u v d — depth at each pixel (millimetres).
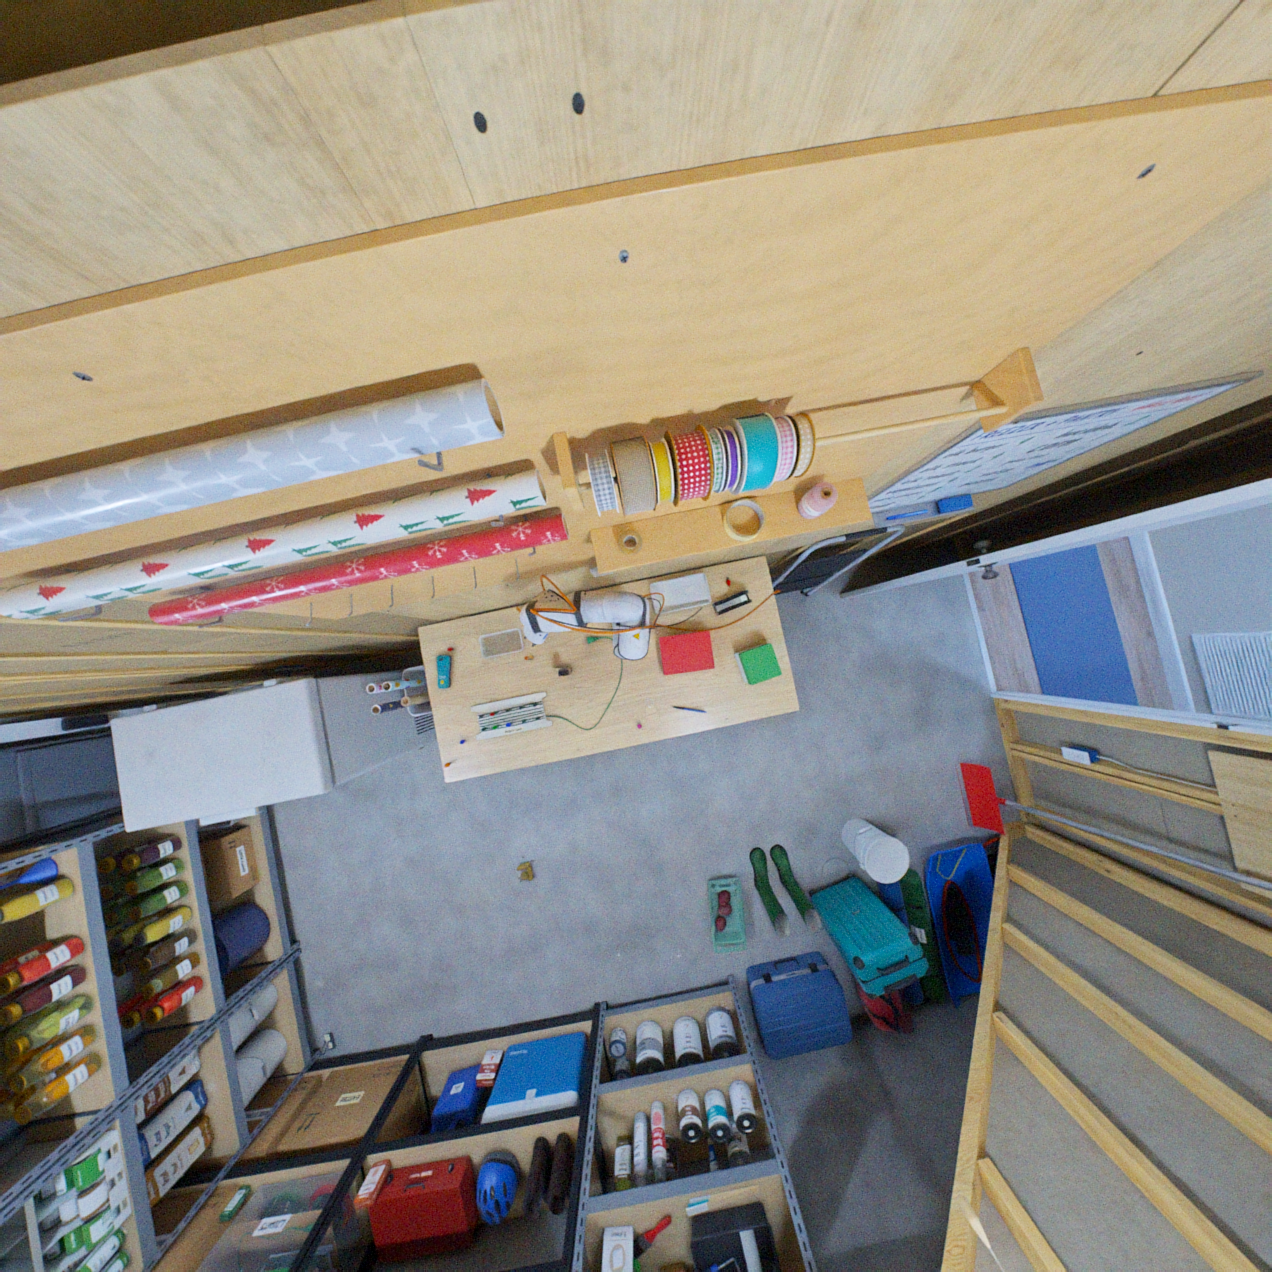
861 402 431
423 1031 2073
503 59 139
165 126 136
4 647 701
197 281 183
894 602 2207
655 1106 1599
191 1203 1492
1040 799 2071
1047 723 1955
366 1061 1972
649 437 420
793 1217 1156
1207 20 164
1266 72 187
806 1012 1863
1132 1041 1094
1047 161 204
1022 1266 772
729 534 684
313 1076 1957
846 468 635
